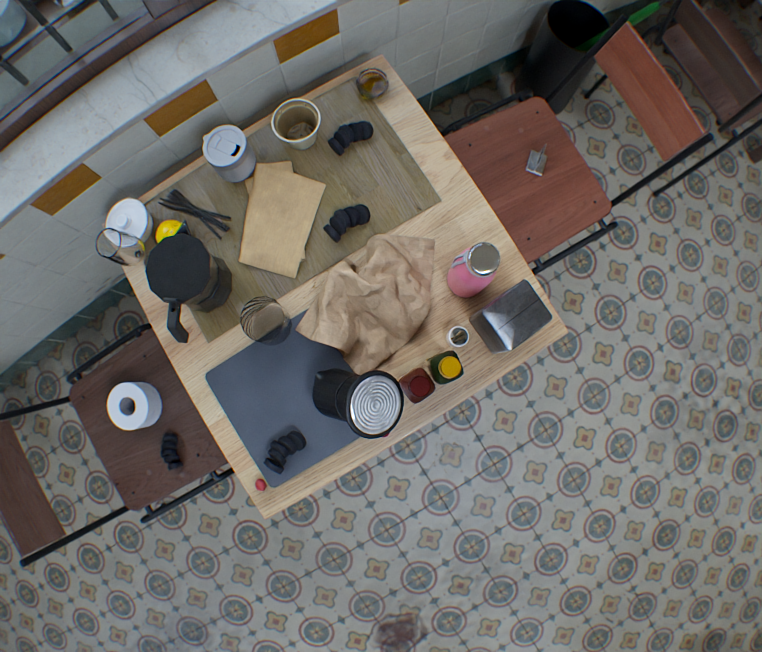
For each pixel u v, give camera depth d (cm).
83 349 187.1
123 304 188.2
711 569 181.8
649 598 181.3
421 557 182.8
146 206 114.9
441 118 192.5
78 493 183.8
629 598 181.4
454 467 184.8
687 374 186.8
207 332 113.2
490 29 152.7
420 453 185.1
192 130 120.7
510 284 114.1
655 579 181.8
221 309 113.5
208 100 113.2
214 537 183.1
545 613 181.3
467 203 115.2
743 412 185.8
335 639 180.7
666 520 183.3
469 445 185.3
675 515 183.4
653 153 192.1
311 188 114.1
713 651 179.2
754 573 181.4
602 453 185.0
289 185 113.5
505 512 183.8
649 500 183.9
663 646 179.8
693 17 116.3
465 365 113.1
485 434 185.5
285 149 115.7
